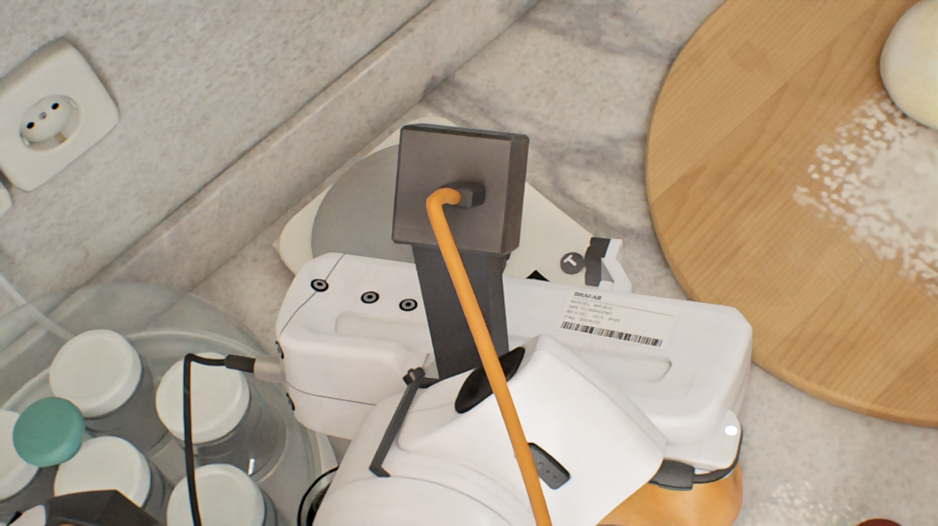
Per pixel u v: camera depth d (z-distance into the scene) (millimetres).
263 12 971
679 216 1006
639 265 1010
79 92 885
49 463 800
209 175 1030
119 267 1006
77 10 864
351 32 1043
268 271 1066
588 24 1132
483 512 502
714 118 1043
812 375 925
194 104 978
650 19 1123
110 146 948
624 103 1085
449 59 1117
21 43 851
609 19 1131
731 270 976
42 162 898
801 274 964
